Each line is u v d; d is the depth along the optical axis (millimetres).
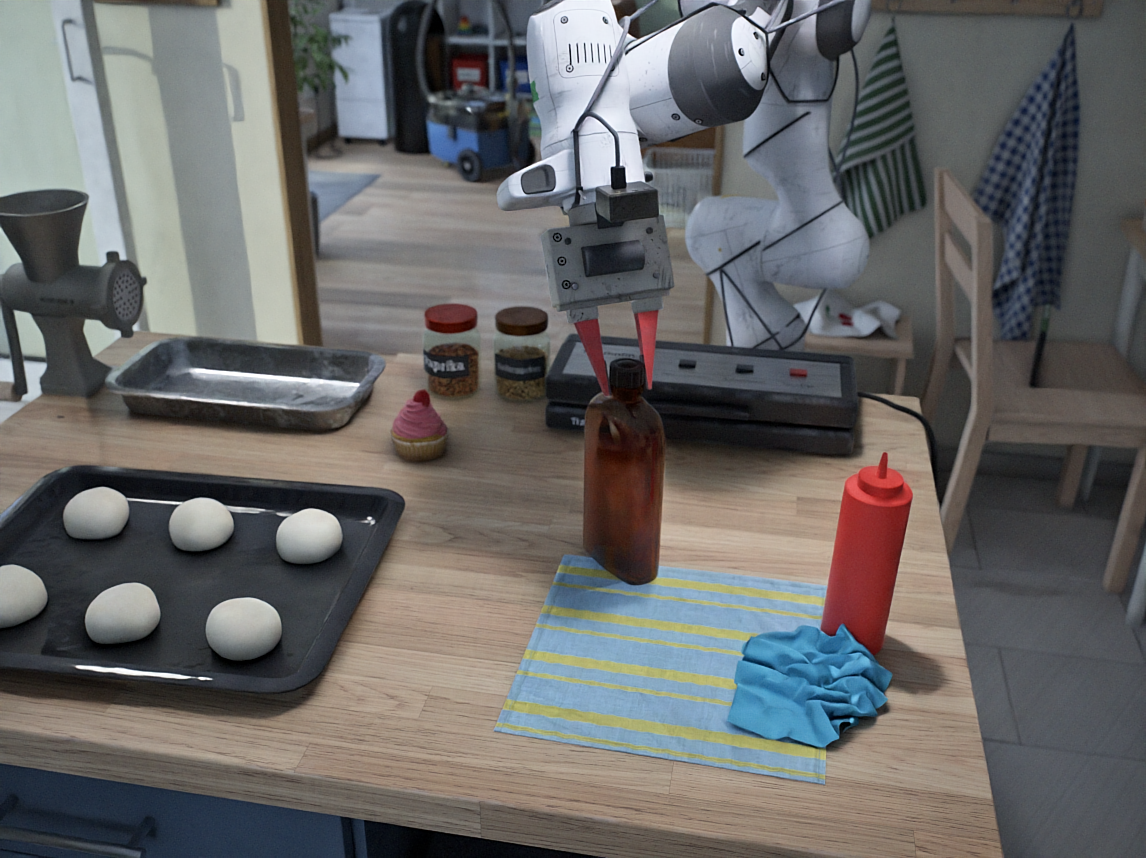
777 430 1311
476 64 7454
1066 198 2735
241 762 881
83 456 1310
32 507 1178
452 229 5046
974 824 831
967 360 2707
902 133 2725
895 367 2845
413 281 4456
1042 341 2524
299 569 1111
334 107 6543
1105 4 2569
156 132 3144
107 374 1482
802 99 1446
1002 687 2350
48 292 1391
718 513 1210
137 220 3279
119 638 999
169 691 953
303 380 1492
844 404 1281
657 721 923
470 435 1363
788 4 1132
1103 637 2499
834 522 1195
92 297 1381
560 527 1183
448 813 860
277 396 1452
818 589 1087
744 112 1023
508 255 4739
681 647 1008
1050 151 2661
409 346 3891
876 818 835
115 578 1095
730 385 1313
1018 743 2206
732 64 988
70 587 1082
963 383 3035
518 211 5293
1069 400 2517
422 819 868
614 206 922
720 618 1046
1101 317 2888
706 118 1022
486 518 1198
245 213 3205
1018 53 2648
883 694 955
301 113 3657
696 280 4488
